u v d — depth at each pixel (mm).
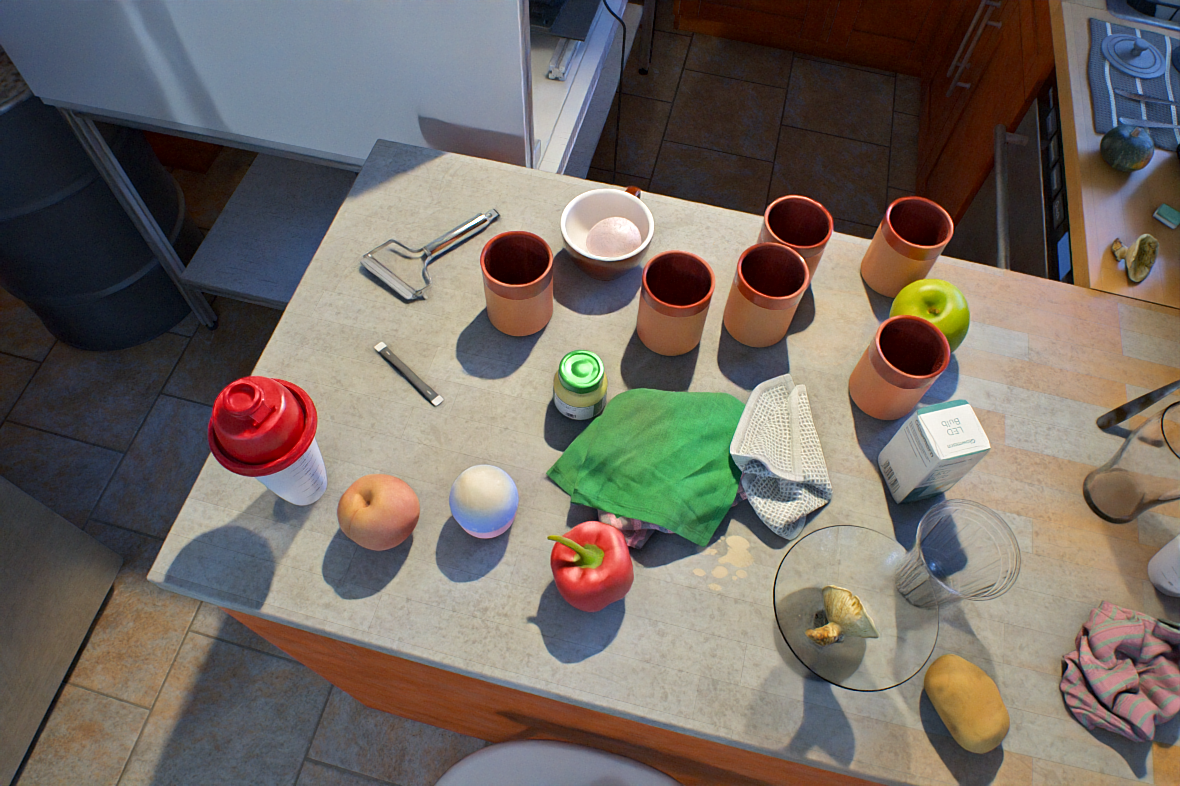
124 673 1628
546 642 790
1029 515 868
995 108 1680
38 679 1451
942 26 2286
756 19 2481
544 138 1342
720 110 2487
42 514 1377
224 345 2022
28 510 1341
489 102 1138
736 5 2464
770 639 797
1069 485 887
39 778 1524
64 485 1825
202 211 2235
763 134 2441
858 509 867
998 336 983
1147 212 1095
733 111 2487
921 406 931
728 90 2534
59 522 1424
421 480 869
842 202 2315
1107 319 1001
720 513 831
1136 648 766
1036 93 1475
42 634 1438
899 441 835
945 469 791
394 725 1599
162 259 1795
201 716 1594
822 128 2463
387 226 1040
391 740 1585
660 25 2683
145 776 1535
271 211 1946
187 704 1604
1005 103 1623
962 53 2035
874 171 2380
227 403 684
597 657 784
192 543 827
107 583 1601
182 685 1621
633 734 954
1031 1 1573
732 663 784
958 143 1902
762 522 857
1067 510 872
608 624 800
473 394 923
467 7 1009
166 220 1886
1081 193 1109
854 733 755
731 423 875
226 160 2332
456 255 1020
